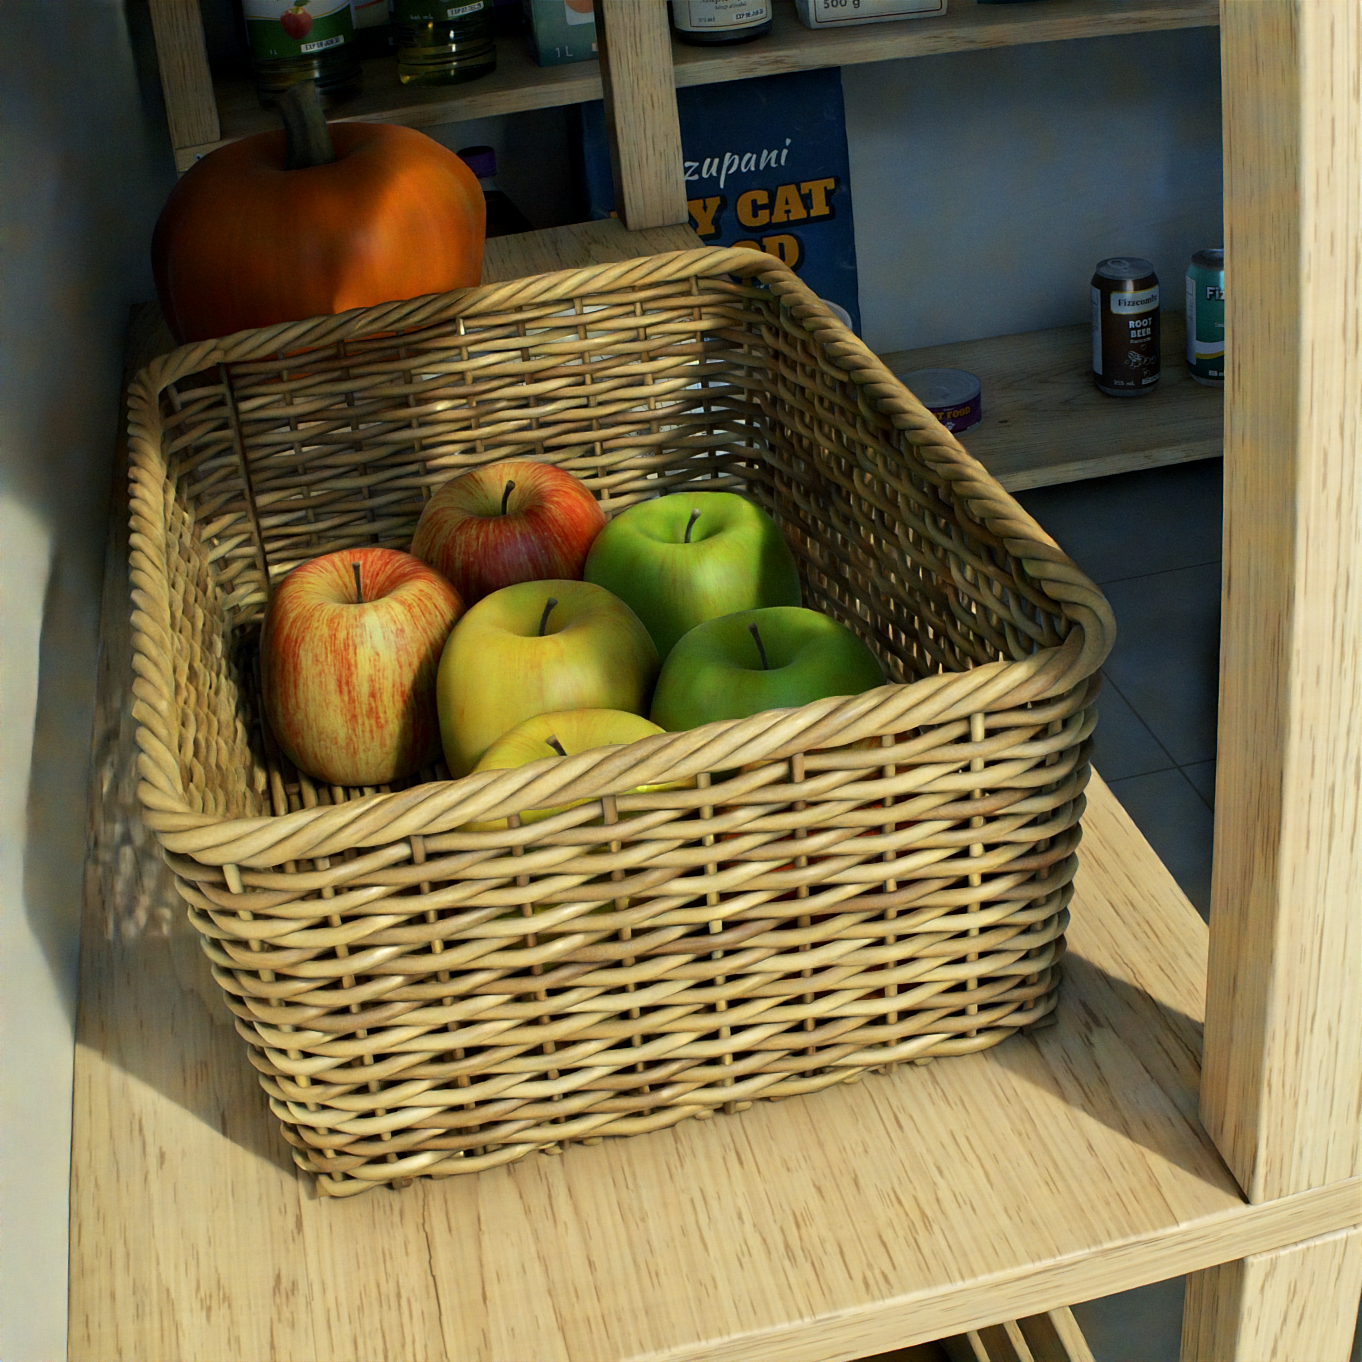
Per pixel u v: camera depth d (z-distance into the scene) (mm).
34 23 954
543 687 658
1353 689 449
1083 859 661
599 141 1751
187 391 779
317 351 789
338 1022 515
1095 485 2065
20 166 843
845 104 2028
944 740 517
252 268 1018
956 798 530
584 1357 501
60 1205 553
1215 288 1942
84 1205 562
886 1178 546
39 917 614
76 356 946
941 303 2148
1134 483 2061
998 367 2086
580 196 1807
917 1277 514
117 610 883
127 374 1140
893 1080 580
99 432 991
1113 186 2125
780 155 1785
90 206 1104
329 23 1601
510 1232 542
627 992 536
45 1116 560
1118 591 1872
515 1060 540
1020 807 534
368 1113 579
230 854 479
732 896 580
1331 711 450
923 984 564
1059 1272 516
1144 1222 521
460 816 486
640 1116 566
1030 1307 520
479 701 663
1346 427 417
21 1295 480
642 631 687
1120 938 624
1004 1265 514
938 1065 584
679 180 1252
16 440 731
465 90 1635
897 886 564
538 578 748
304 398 1075
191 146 1585
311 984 509
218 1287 531
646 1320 510
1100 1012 596
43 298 860
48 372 843
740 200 1795
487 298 793
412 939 506
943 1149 554
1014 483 1873
